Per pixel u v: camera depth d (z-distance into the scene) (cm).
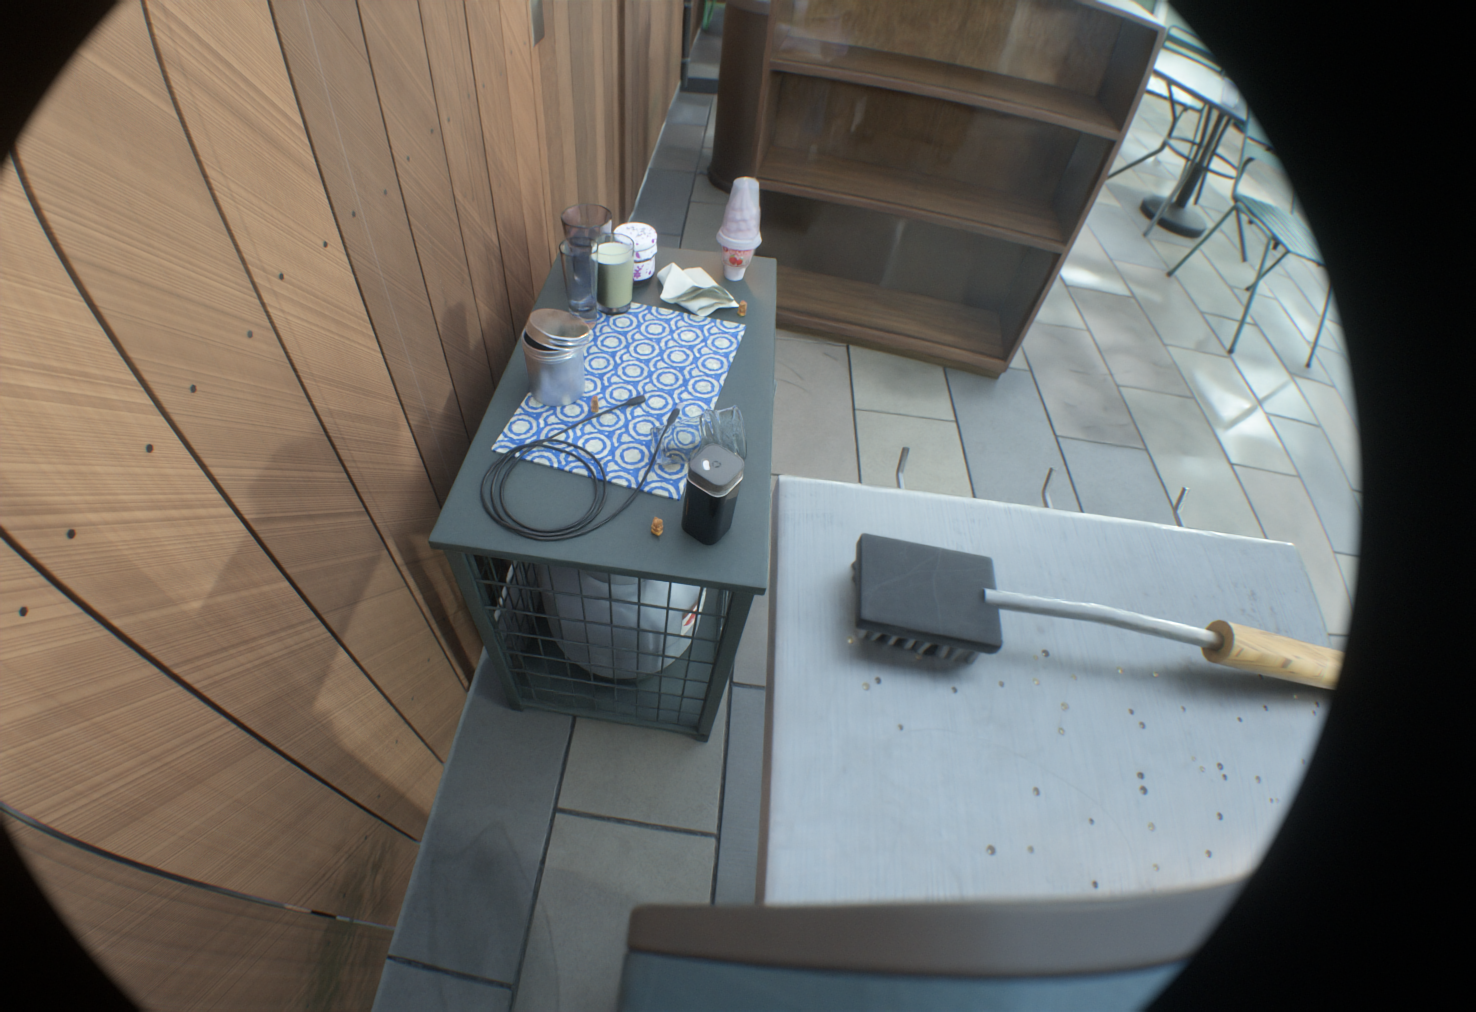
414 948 97.9
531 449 85.2
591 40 155.9
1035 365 197.9
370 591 78.8
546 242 136.2
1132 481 166.6
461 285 94.5
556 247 153.5
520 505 79.9
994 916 11.2
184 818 48.3
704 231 246.2
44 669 34.6
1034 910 10.9
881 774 32.8
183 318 43.6
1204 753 32.7
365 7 57.8
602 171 193.8
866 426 177.9
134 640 42.4
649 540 76.7
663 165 285.2
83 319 35.1
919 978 11.5
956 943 11.2
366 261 67.6
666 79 295.9
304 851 68.0
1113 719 34.4
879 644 37.6
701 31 446.6
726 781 117.1
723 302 107.3
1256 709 34.2
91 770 38.5
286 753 63.5
